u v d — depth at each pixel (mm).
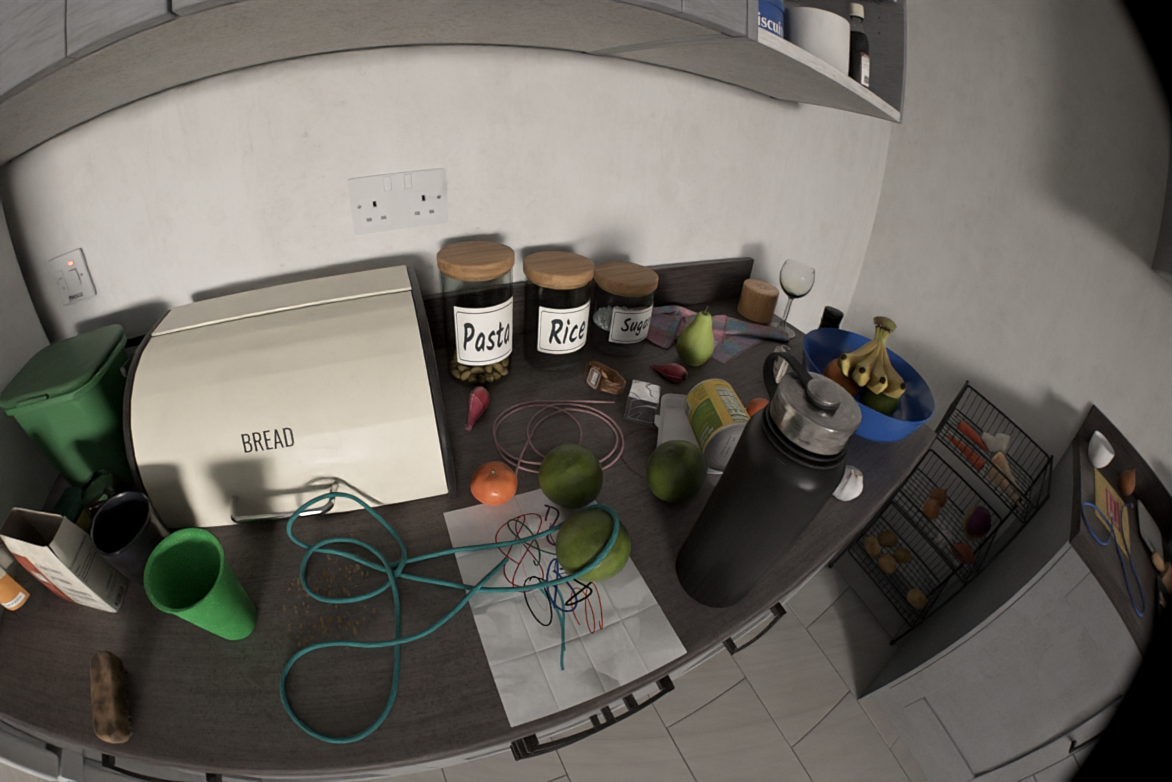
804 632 878
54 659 179
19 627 183
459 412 573
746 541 254
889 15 313
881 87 403
